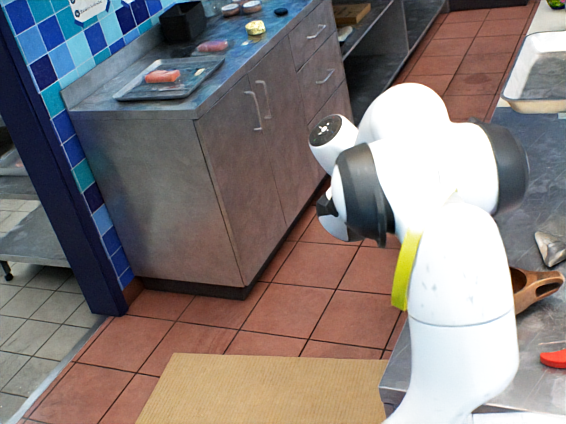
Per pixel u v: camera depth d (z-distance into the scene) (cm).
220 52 302.5
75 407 275.5
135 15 316.5
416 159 79.2
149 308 318.0
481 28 511.1
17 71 259.3
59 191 285.5
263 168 304.4
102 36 298.7
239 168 286.9
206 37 323.6
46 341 313.7
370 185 78.8
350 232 117.7
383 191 78.5
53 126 277.0
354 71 462.3
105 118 276.5
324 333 280.9
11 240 355.4
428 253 74.0
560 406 118.6
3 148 510.1
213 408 259.0
